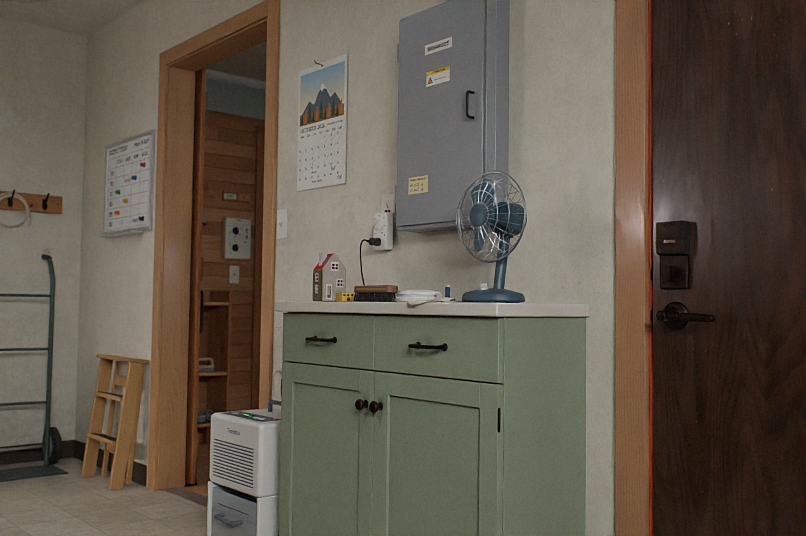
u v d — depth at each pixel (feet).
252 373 17.985
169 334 12.971
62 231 15.427
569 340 6.716
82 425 15.215
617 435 6.536
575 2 7.095
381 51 9.066
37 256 15.118
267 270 10.536
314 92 9.974
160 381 12.852
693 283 6.161
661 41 6.449
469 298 6.601
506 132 7.581
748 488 5.782
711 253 6.063
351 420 7.495
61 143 15.459
